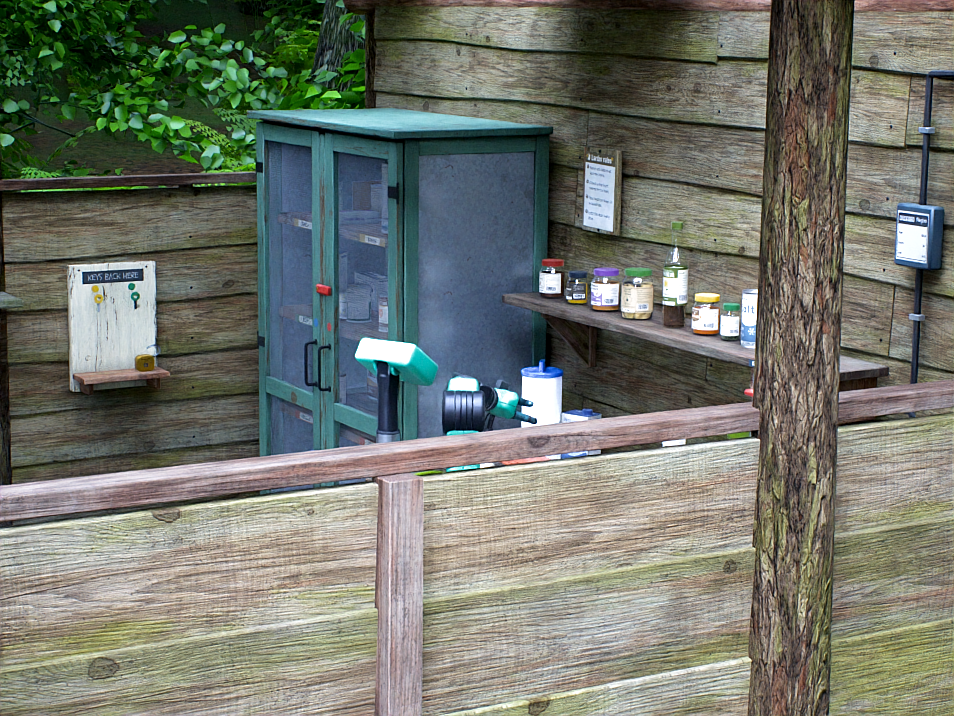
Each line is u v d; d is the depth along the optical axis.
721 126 5.266
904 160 4.686
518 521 2.780
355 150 5.895
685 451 2.900
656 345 5.584
